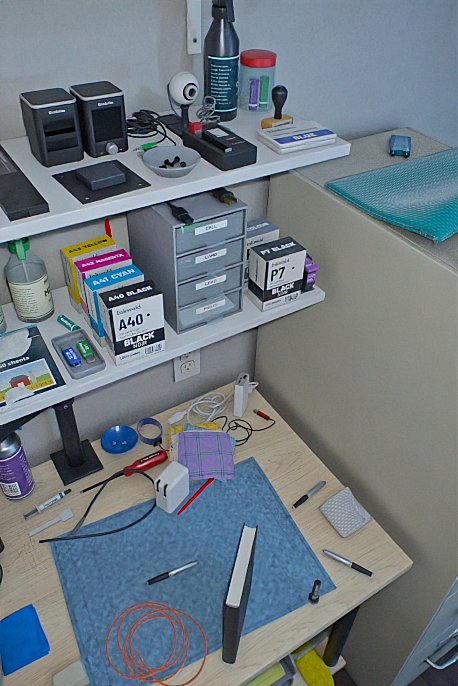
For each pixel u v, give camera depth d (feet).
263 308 3.244
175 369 4.359
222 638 3.195
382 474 3.731
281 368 4.423
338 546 3.656
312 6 3.223
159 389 4.422
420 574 3.745
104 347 2.990
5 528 3.687
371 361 3.428
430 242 2.879
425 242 2.877
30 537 3.643
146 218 2.894
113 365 2.887
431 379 3.038
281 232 3.788
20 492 3.782
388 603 4.232
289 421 4.609
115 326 2.721
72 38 2.643
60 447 4.193
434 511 3.396
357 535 3.719
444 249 2.831
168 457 4.155
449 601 3.788
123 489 3.937
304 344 4.015
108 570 3.477
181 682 3.032
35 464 4.153
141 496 3.898
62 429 3.768
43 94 2.427
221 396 4.606
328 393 3.962
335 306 3.552
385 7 3.499
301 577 3.478
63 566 3.488
